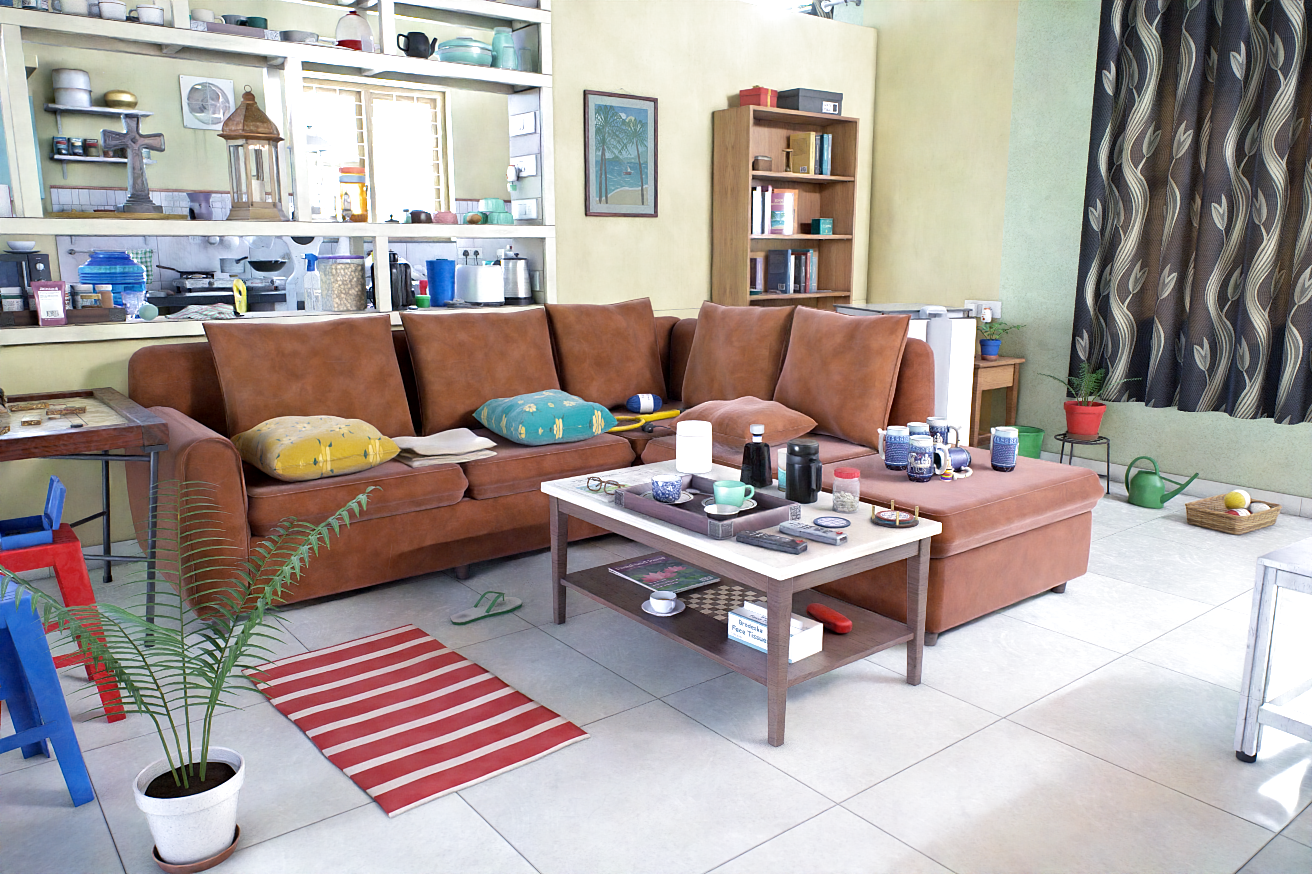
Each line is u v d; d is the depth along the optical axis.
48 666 1.931
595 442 3.550
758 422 3.283
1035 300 4.938
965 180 5.173
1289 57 3.809
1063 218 4.768
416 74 4.113
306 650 2.742
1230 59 3.967
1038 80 4.784
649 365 4.238
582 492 2.727
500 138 8.030
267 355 3.255
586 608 3.059
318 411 3.314
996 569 2.817
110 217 3.294
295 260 4.876
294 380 3.281
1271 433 4.151
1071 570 3.100
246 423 3.193
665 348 4.549
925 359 3.496
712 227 4.970
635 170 4.611
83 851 1.830
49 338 3.217
